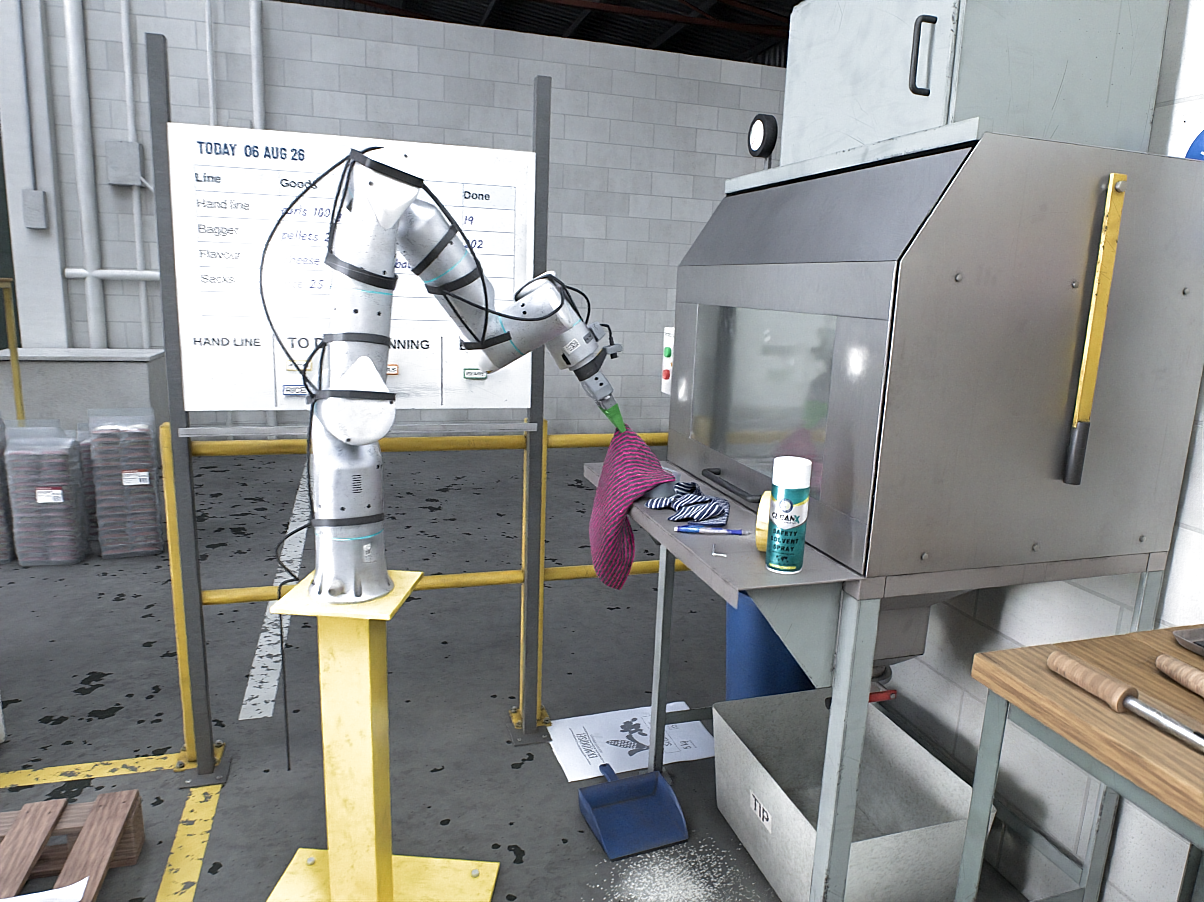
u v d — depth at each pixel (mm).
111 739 2406
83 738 2403
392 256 1374
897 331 1243
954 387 1297
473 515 4893
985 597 2025
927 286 1242
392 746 2445
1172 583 1546
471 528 4635
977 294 1274
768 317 1612
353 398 1360
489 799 2213
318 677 2845
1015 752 1937
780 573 1328
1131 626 1606
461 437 2367
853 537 1345
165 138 1907
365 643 1523
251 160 1965
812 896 1485
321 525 1470
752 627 2445
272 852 1967
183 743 2406
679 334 2050
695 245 2029
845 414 1359
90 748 2355
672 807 2166
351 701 1549
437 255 1462
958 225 1237
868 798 2195
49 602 3365
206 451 2154
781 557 1320
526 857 1993
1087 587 1733
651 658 3103
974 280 1266
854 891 1689
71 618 3222
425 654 3057
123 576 3689
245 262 2008
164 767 2283
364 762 1575
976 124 1214
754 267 1656
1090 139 1460
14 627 3116
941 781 1936
